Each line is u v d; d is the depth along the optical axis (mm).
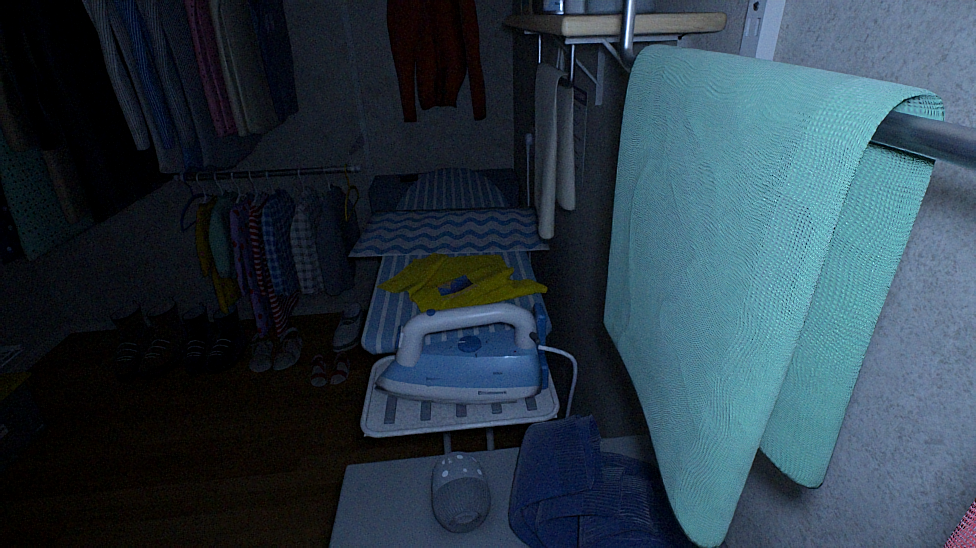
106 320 2469
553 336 1580
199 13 1440
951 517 289
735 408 203
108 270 2346
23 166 1566
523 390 744
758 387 191
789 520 441
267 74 1609
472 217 1332
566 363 1400
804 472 218
